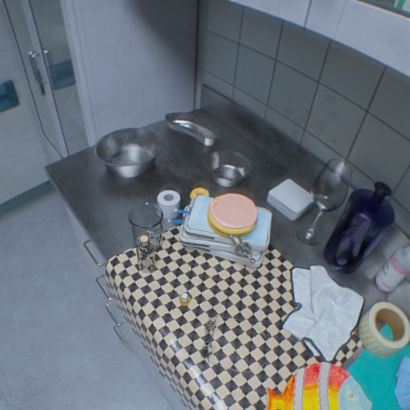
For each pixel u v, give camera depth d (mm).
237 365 651
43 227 2039
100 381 1563
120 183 907
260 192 890
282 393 606
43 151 1927
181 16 826
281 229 824
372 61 535
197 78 1057
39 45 989
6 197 2017
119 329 1695
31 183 2059
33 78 1325
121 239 806
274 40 699
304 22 348
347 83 615
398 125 572
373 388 619
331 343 652
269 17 663
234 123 1017
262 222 727
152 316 701
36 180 2065
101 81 886
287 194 840
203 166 943
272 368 647
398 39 273
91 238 825
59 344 1654
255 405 611
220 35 835
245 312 708
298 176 915
